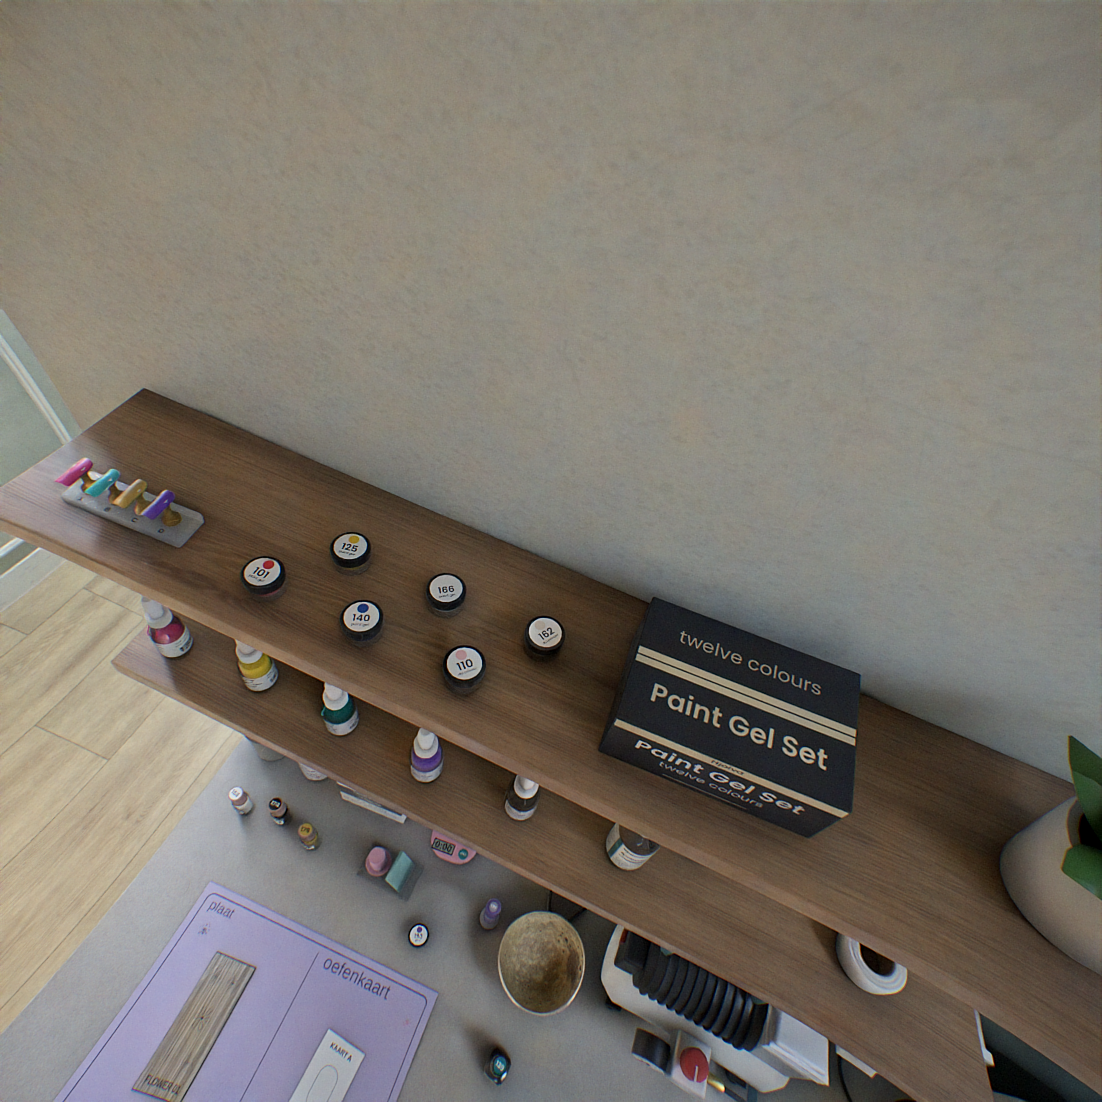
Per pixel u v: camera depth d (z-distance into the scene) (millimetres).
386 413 516
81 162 461
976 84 257
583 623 529
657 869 671
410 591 527
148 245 490
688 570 506
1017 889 438
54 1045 911
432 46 317
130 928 973
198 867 1024
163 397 620
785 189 300
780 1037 776
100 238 506
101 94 417
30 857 1794
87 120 434
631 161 317
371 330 461
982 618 427
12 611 2185
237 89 374
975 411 336
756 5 263
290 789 1107
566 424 449
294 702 727
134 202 466
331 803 1102
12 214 528
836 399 361
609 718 464
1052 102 255
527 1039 948
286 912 1002
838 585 456
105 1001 931
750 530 452
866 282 314
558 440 463
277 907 1005
